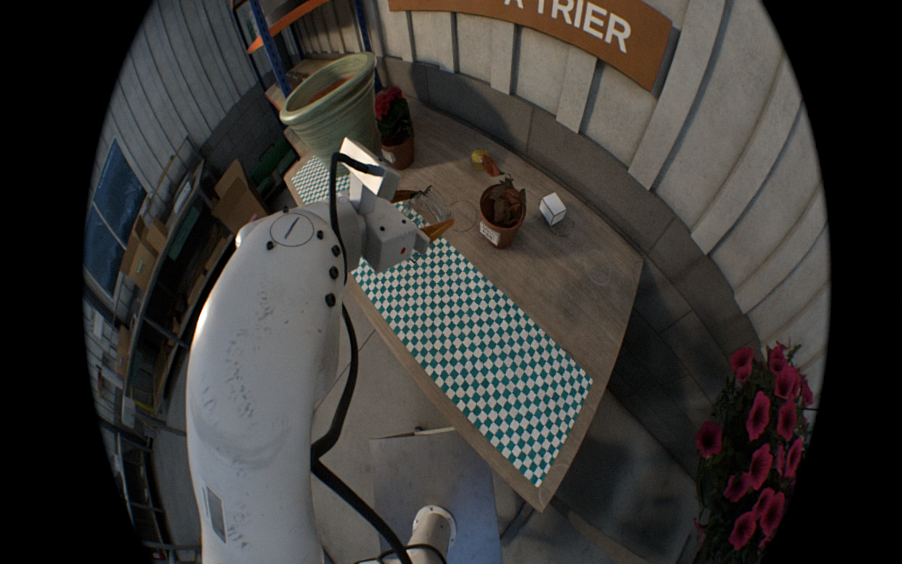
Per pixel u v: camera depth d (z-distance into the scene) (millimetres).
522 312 526
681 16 150
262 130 1927
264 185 1933
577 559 788
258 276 82
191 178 1054
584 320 506
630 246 577
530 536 899
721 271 346
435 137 801
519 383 466
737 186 211
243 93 1471
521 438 421
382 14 710
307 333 88
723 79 140
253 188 1594
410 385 1278
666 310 581
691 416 637
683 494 749
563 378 460
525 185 680
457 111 828
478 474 537
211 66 916
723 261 330
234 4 536
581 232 603
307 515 66
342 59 631
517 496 1002
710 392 493
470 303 543
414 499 516
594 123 498
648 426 992
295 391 74
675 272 490
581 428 414
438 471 546
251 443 53
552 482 378
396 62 854
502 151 748
